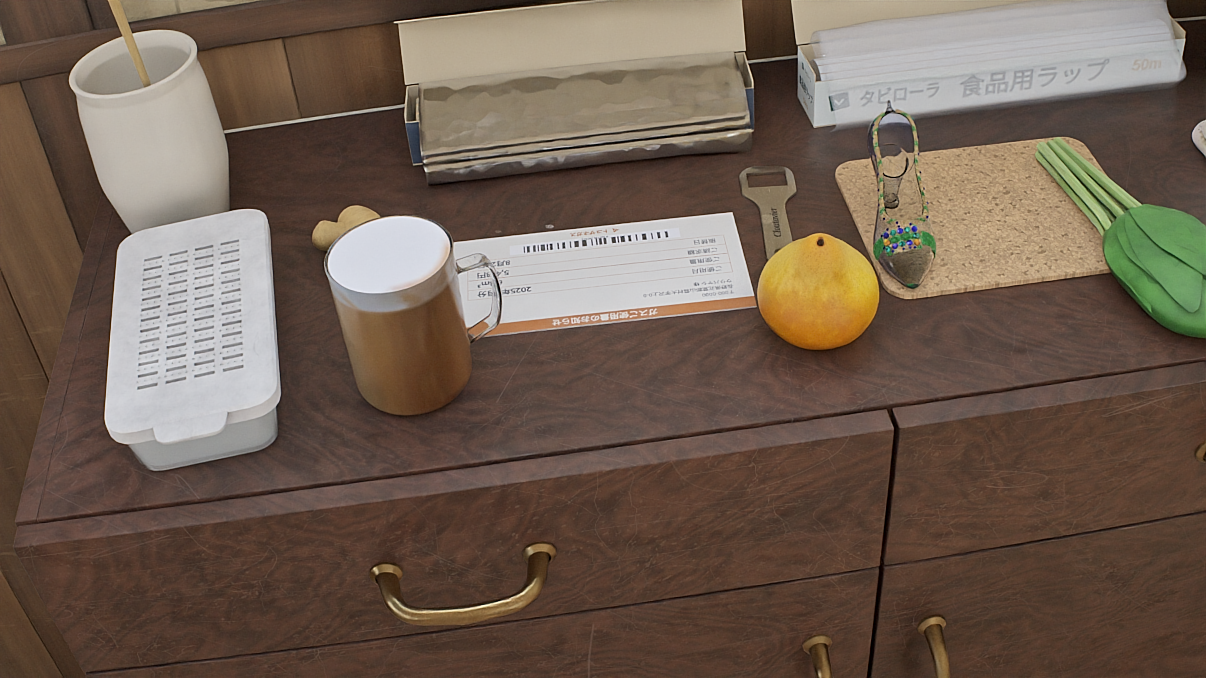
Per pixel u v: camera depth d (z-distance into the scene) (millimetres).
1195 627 1056
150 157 979
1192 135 1058
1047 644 1039
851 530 913
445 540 870
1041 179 1029
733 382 892
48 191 1193
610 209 1044
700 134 1084
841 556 930
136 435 827
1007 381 874
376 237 855
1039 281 944
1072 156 1021
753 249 995
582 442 861
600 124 1070
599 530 881
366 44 1142
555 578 908
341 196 1085
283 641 919
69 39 1091
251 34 1113
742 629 971
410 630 926
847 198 1026
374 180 1098
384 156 1124
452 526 862
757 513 889
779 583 944
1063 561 970
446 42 1108
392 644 934
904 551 936
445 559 882
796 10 1108
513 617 930
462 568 890
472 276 993
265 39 1119
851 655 1011
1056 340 900
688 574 922
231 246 959
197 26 1101
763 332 927
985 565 959
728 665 998
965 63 1090
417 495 840
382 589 868
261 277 928
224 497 849
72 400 925
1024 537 944
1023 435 873
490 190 1075
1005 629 1017
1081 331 904
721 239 1004
